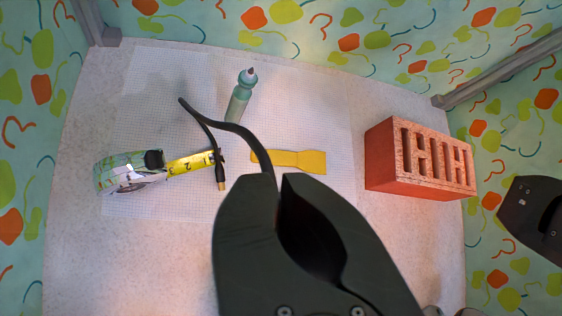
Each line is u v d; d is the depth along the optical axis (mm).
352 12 369
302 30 417
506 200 253
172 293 325
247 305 69
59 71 294
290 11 374
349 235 97
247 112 436
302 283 77
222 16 381
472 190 453
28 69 222
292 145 446
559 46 318
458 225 533
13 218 215
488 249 460
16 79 204
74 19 301
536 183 211
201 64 434
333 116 490
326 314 68
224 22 395
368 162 472
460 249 517
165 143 379
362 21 387
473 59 443
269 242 91
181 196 367
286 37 435
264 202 113
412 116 569
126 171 271
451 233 518
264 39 440
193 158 380
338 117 493
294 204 127
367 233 98
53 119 298
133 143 363
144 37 412
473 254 496
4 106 191
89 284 289
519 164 414
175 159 378
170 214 355
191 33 415
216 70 440
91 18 313
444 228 514
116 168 266
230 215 103
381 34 413
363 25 396
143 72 396
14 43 188
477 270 476
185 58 427
